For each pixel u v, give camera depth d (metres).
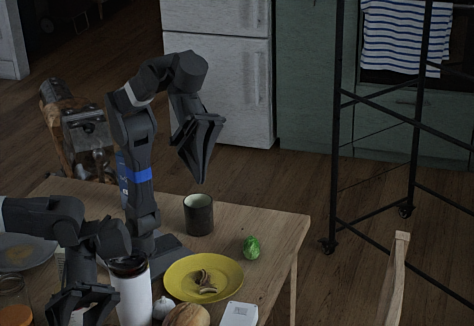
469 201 3.445
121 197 2.043
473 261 3.020
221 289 1.717
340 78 2.673
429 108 3.531
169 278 1.742
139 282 1.498
